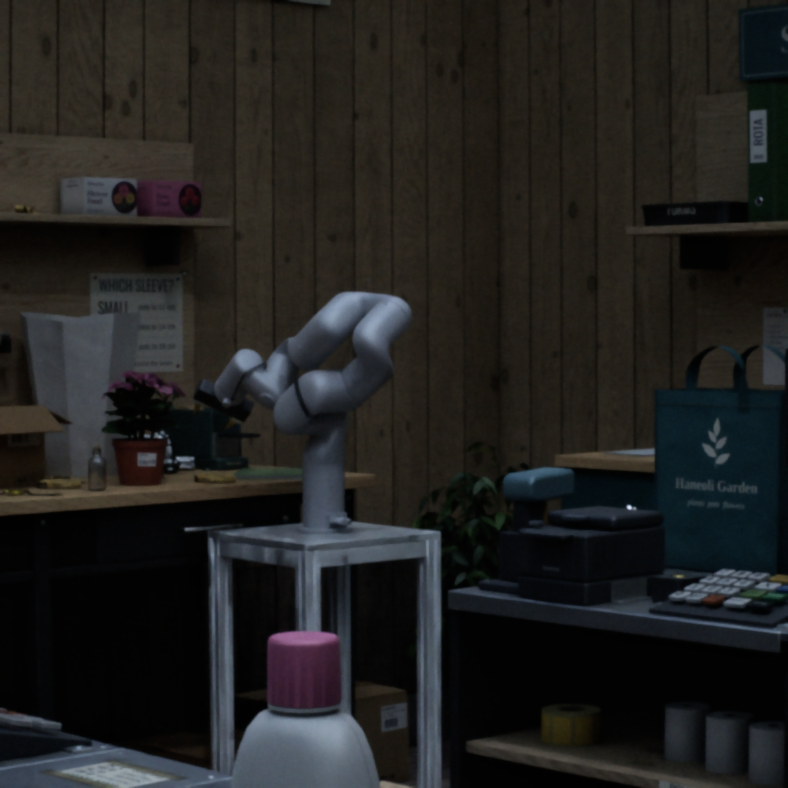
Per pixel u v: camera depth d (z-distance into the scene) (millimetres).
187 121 5633
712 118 5822
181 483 4882
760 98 5354
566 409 6292
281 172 5864
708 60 5863
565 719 3234
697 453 3488
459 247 6352
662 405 3542
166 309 5580
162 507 4748
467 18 6349
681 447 3513
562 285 6287
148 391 4825
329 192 5989
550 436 6344
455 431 6363
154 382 4788
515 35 6391
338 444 4709
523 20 6364
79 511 5212
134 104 5510
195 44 5641
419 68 6216
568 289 6270
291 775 1147
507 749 3226
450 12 6297
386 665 6195
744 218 5515
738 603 2924
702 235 5670
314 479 4702
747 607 2912
